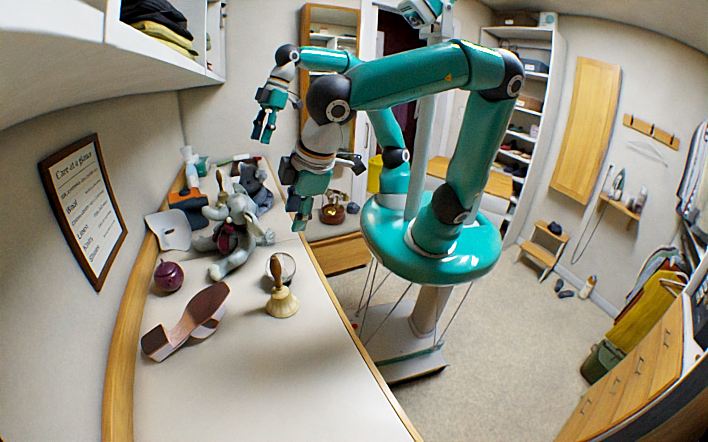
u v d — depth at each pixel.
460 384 1.085
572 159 1.493
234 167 1.379
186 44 0.317
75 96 0.173
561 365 1.044
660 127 0.748
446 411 0.951
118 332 0.325
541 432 0.700
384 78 0.269
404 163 0.879
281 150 1.642
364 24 1.416
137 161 0.623
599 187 1.397
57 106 0.173
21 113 0.082
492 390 1.018
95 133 0.349
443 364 1.075
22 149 0.128
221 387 0.349
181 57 0.236
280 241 0.777
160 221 0.681
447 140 2.276
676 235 0.701
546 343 1.227
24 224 0.136
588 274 1.545
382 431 0.307
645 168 0.957
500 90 0.308
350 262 1.840
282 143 1.622
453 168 0.488
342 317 0.533
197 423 0.272
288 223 0.875
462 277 0.637
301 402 0.350
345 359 0.438
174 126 1.098
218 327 0.471
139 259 0.529
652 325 0.619
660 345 0.319
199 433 0.256
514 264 2.013
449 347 1.316
